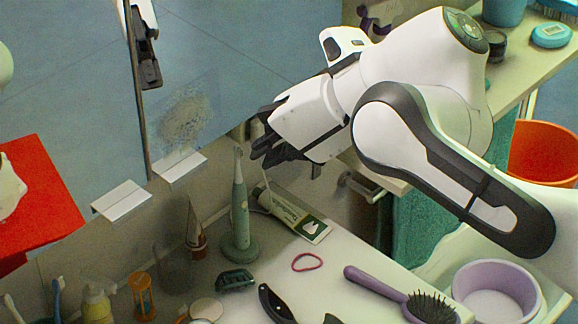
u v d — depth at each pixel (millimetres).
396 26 2016
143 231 1719
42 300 1607
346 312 1693
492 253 2813
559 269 972
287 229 1836
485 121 1108
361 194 2137
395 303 1708
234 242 1764
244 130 1713
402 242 2306
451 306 1703
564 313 2779
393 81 1051
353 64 1171
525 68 2047
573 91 3512
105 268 1690
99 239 1639
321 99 1207
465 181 989
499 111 1948
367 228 2384
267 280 1746
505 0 2099
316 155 1283
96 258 1658
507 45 2106
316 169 2050
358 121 1051
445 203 1008
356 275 1723
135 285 1618
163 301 1711
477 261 2722
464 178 990
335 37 1192
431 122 1024
